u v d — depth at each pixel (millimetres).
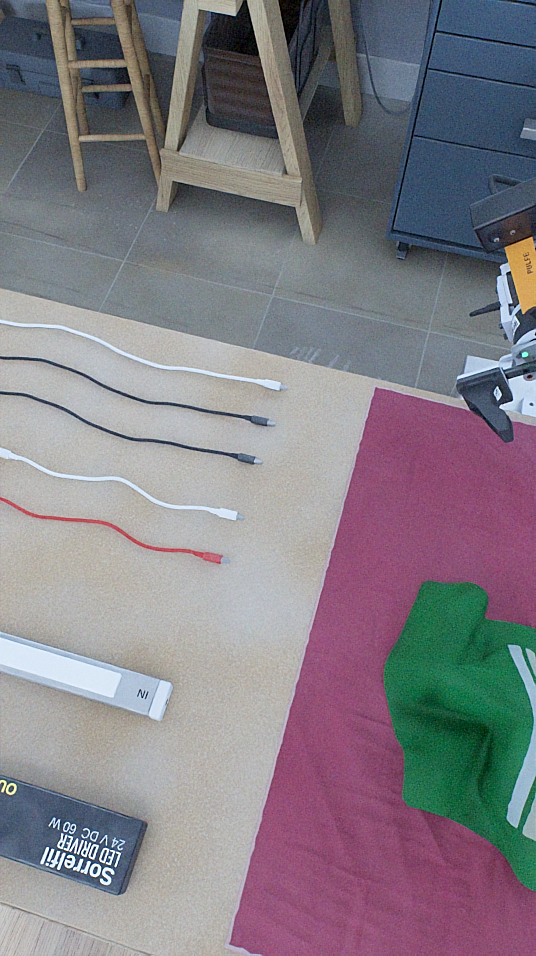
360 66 2412
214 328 2027
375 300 2076
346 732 719
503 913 651
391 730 720
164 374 916
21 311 961
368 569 796
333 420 886
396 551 806
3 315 957
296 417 888
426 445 869
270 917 648
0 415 887
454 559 802
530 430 879
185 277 2112
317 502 835
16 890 658
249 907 651
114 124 2411
